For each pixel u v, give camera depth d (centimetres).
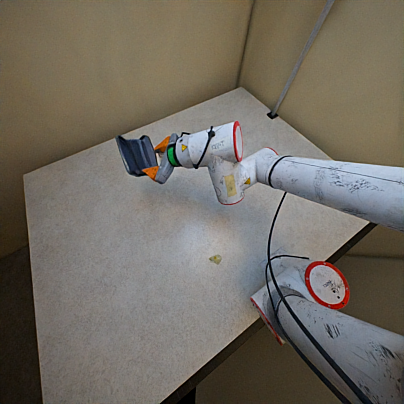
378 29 49.0
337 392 10.3
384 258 85.3
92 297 52.8
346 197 17.2
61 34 51.9
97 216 65.9
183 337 47.9
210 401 72.1
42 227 64.0
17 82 55.1
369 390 11.7
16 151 71.9
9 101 57.8
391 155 61.8
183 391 42.9
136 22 59.4
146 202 68.5
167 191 70.9
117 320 49.9
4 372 97.6
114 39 59.8
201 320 49.7
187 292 53.1
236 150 23.2
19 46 49.3
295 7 63.5
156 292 53.3
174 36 69.6
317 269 35.9
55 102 65.4
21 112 62.1
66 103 67.7
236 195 31.6
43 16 47.3
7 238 112.7
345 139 72.8
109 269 56.7
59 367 45.2
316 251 58.5
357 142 69.3
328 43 60.6
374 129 62.1
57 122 71.6
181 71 84.1
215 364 45.3
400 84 50.9
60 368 45.1
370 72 55.1
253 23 81.5
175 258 58.1
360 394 8.4
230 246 59.7
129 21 58.1
